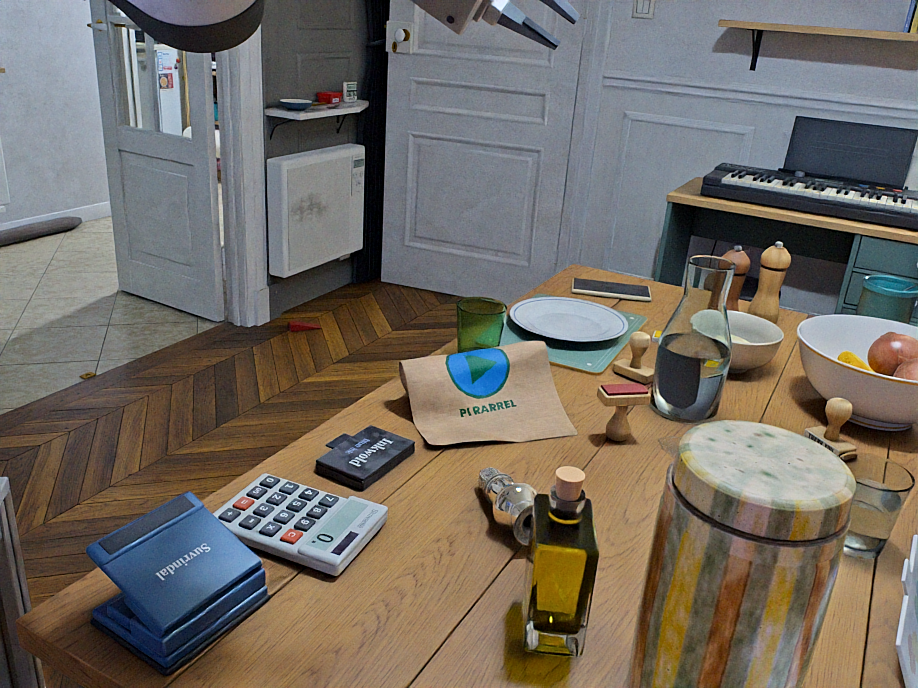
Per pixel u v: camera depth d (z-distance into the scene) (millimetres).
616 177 3226
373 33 3395
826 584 538
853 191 2630
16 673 985
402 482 921
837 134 2729
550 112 3269
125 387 2695
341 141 3471
